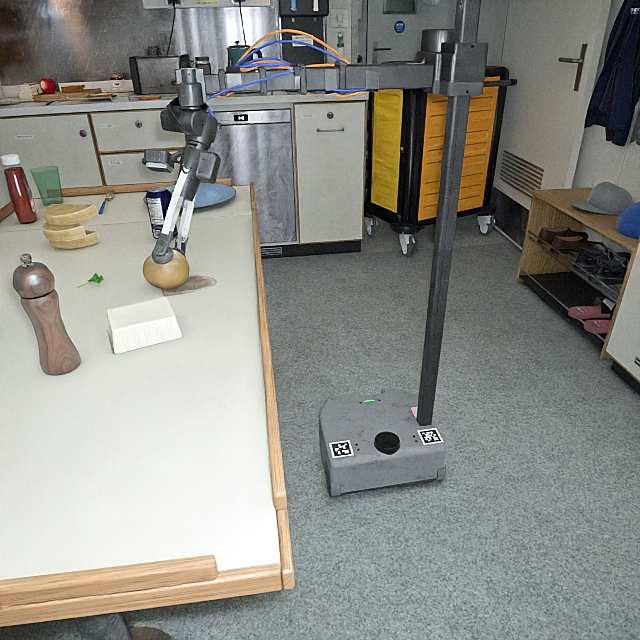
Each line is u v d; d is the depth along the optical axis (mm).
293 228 2836
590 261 2131
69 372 750
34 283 670
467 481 1499
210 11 2710
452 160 1095
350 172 2723
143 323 794
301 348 2139
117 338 783
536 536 1329
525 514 1391
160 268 942
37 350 804
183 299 948
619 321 1819
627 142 2181
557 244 2309
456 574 1241
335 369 2004
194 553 486
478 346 2130
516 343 2144
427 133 2689
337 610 1169
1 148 2408
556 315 2345
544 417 1737
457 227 3387
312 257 2981
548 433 1668
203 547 492
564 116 2453
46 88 2531
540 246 2427
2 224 1351
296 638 1115
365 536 1342
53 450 609
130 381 729
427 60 1049
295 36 2625
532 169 2792
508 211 3125
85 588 439
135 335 794
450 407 1793
